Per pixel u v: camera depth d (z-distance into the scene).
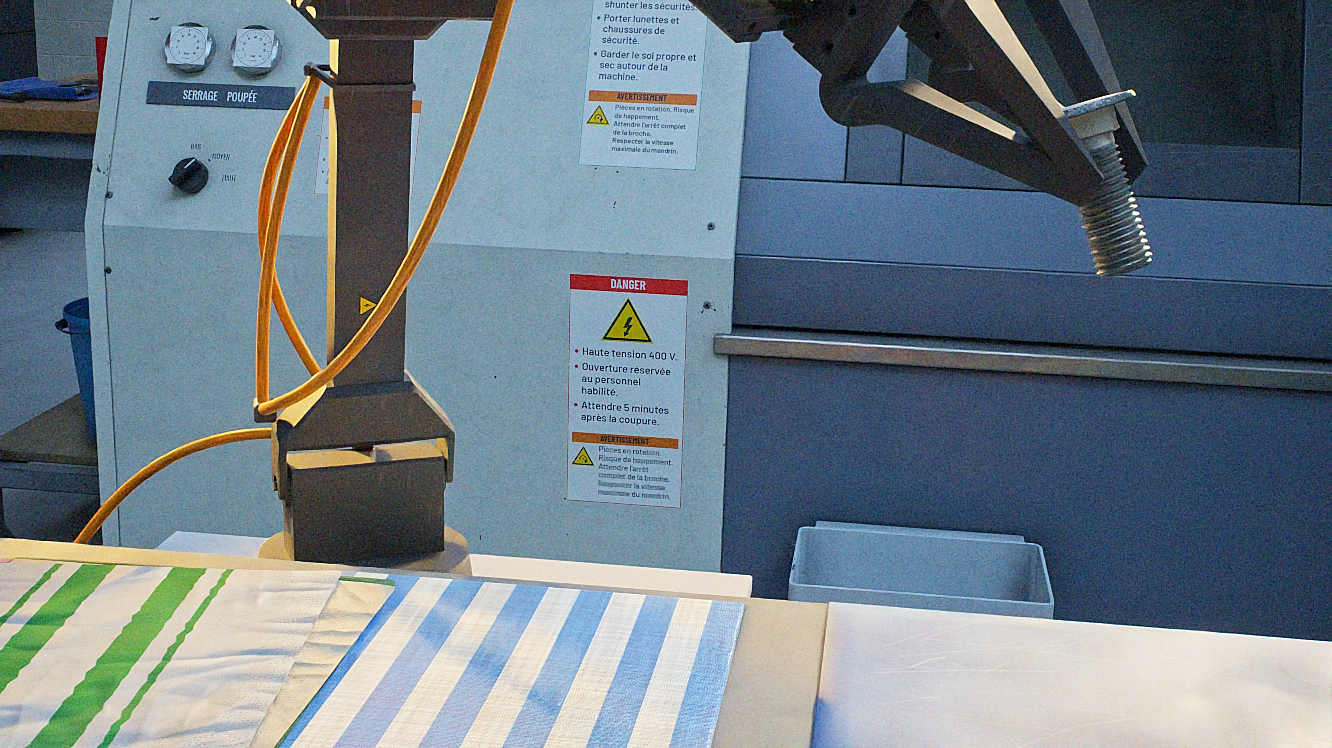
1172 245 2.035
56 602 0.808
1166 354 2.052
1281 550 2.061
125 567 0.854
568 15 2.139
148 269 2.177
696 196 2.085
